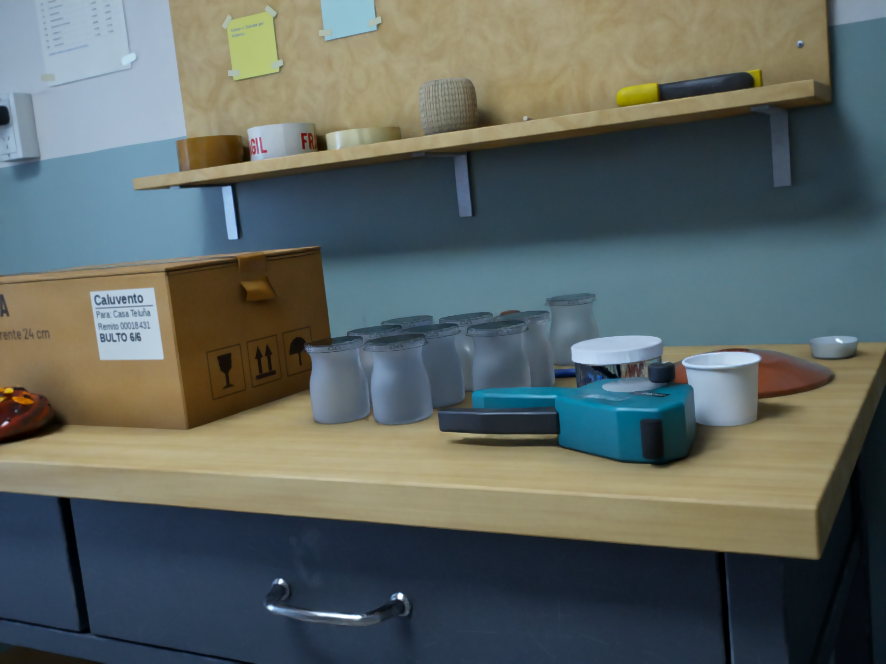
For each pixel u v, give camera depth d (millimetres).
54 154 1734
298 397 1143
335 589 842
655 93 1075
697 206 1203
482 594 769
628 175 1238
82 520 988
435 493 726
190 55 1525
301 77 1432
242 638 906
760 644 665
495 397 864
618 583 711
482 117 1303
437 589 789
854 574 1105
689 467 700
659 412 707
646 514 647
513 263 1336
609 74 1210
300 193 1489
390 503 747
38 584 1040
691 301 1226
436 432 892
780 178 1145
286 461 841
